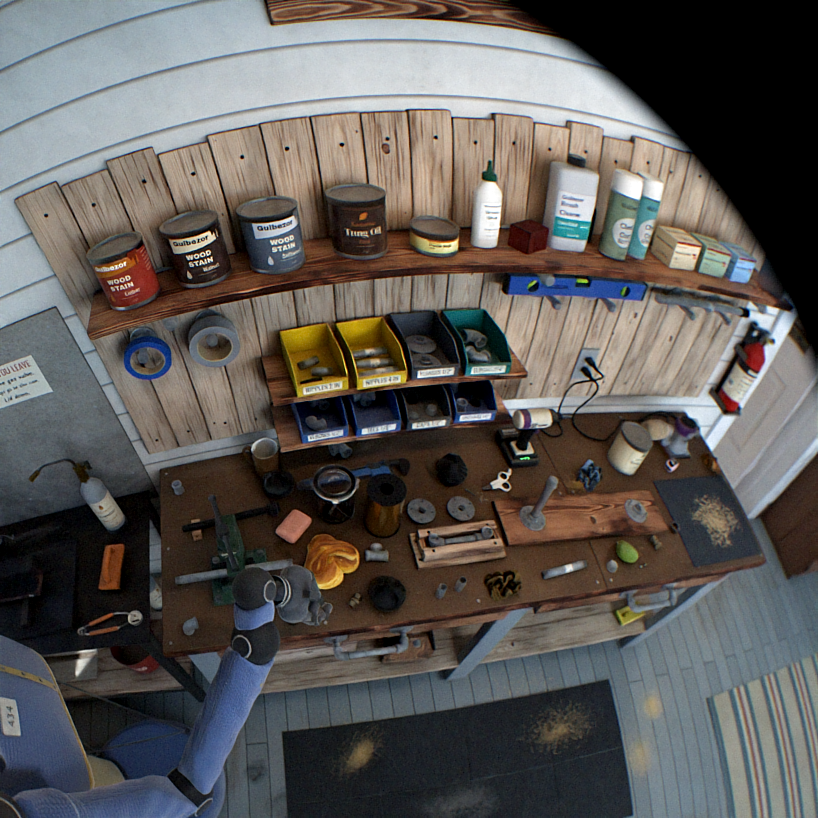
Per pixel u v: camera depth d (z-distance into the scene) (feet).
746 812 3.077
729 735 3.619
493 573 3.276
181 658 6.231
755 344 1.736
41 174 2.110
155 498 5.326
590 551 3.069
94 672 6.487
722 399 2.472
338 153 1.881
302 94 1.590
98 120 1.804
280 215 2.011
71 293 2.922
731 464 4.322
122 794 2.729
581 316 2.503
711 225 1.175
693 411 2.970
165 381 3.728
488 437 3.784
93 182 2.153
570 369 3.028
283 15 1.115
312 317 3.078
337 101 1.594
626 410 3.312
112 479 4.950
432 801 5.190
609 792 4.279
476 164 1.707
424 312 2.853
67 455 4.584
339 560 3.677
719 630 4.166
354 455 4.180
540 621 4.890
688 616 4.495
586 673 4.979
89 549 5.058
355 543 3.848
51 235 2.482
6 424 4.140
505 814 4.772
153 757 6.038
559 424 3.541
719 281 1.311
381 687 5.993
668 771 3.976
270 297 2.948
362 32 1.141
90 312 2.788
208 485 4.564
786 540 3.542
